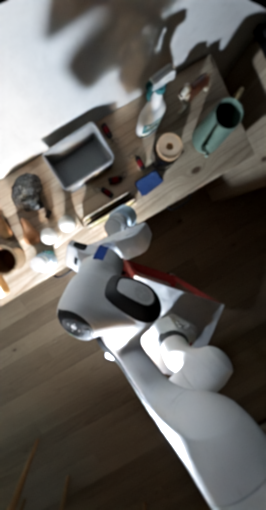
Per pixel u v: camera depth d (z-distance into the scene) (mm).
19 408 1849
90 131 702
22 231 756
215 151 803
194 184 816
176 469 2074
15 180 733
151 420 1968
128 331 334
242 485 204
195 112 777
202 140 736
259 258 1812
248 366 1962
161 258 1746
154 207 817
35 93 504
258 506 193
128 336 352
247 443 224
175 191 814
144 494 2090
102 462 1996
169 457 2046
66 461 1965
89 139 745
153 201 813
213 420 244
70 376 1840
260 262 1818
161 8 475
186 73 756
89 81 563
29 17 351
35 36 386
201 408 263
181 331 816
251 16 670
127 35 495
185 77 757
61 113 619
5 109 499
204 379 529
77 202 793
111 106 725
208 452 226
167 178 805
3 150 628
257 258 1810
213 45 721
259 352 1948
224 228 1749
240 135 802
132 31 492
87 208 799
